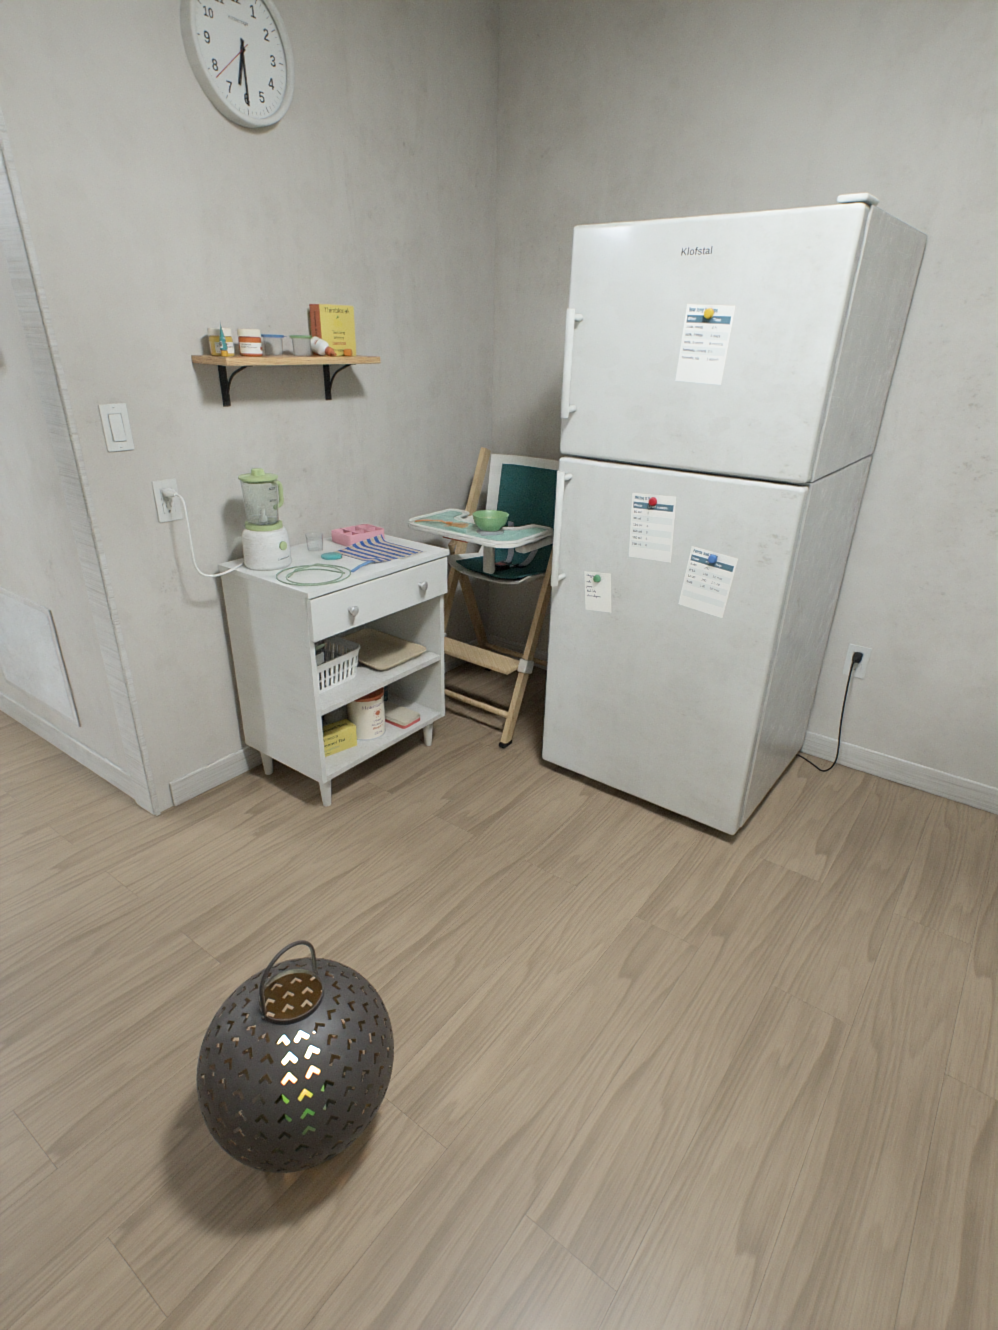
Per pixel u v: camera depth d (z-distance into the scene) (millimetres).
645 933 1889
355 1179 1336
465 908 1954
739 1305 1183
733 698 2044
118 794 2396
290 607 2054
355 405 2489
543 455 2997
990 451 2109
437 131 2458
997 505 2141
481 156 2644
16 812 2301
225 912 1925
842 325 1623
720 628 1998
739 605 1944
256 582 2113
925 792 2513
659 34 2270
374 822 2286
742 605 1939
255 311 2110
